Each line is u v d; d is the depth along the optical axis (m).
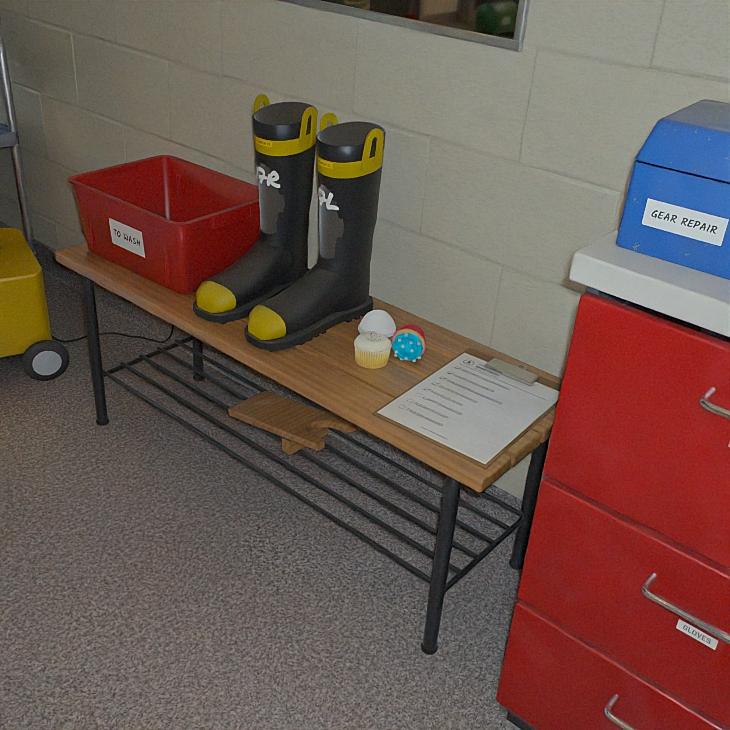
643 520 1.079
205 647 1.590
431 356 1.661
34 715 1.449
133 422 2.188
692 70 1.321
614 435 1.062
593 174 1.485
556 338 1.653
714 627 1.025
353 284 1.721
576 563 1.176
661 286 0.937
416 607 1.708
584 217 1.524
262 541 1.842
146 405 2.257
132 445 2.104
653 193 0.963
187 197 2.073
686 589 1.074
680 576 1.072
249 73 1.947
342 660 1.585
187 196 2.072
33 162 2.712
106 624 1.623
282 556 1.807
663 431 1.016
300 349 1.662
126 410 2.232
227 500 1.950
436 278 1.797
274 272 1.773
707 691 1.108
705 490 1.007
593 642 1.207
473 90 1.582
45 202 2.751
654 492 1.054
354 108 1.782
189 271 1.788
